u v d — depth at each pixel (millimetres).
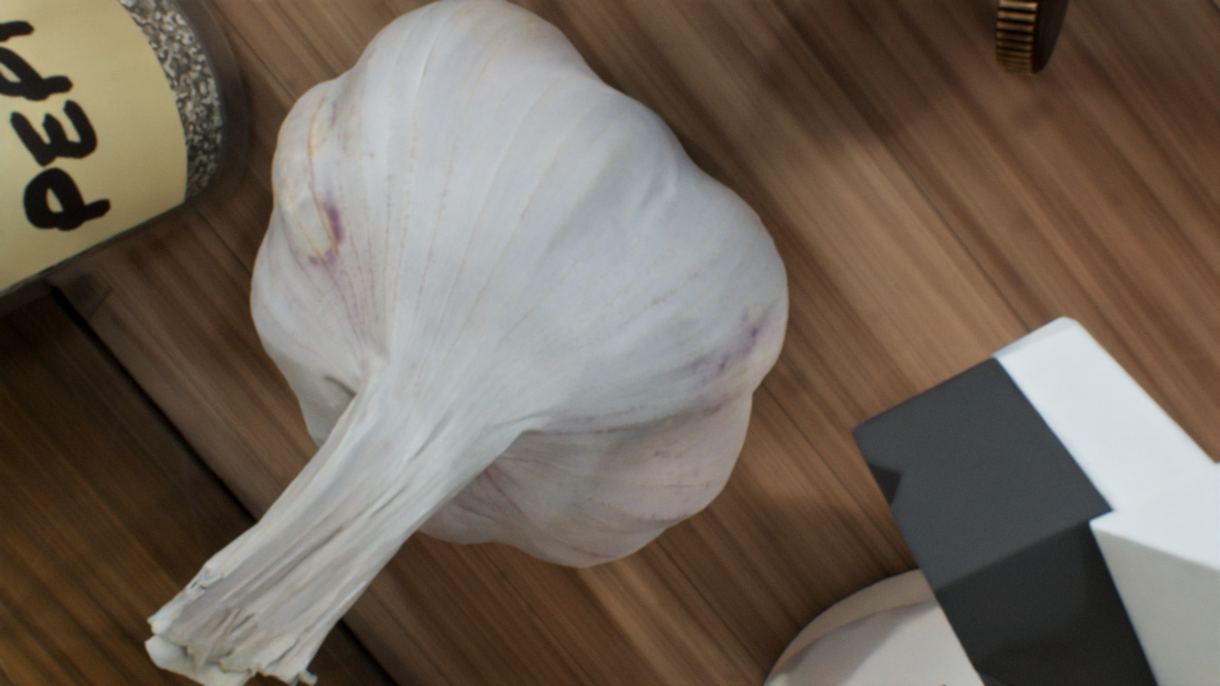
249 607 90
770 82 123
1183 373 117
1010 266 120
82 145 137
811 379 139
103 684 180
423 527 120
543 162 103
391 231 103
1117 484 55
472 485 110
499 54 108
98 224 143
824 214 128
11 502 184
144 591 191
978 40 111
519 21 112
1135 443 56
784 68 122
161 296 193
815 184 127
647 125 111
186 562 198
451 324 100
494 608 189
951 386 67
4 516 182
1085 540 55
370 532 94
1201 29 102
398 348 100
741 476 151
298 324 110
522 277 100
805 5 118
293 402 189
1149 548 51
